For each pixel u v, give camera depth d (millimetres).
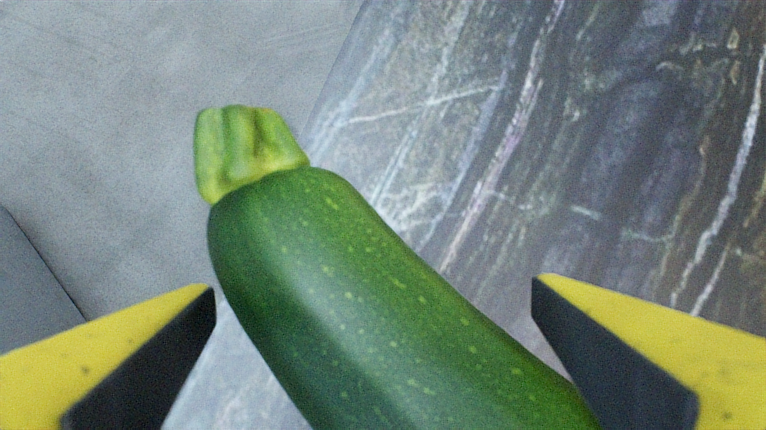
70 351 79
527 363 102
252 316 106
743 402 60
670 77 305
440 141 298
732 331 81
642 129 300
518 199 292
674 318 88
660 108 302
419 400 95
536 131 299
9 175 1169
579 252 287
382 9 312
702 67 306
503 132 299
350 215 107
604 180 294
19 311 908
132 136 1186
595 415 90
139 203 1160
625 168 296
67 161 1175
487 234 289
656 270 286
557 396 99
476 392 95
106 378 71
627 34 310
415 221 290
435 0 313
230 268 107
